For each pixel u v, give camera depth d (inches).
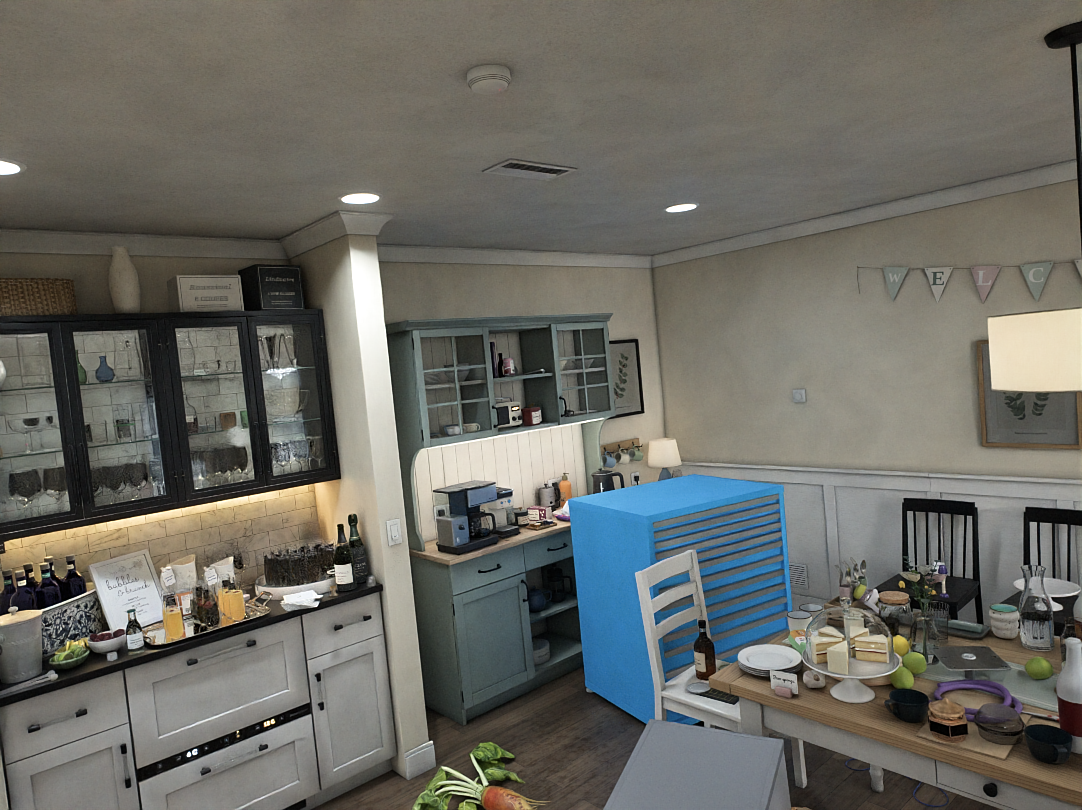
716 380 209.43
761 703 92.31
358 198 117.55
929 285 164.32
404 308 166.23
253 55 64.75
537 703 159.86
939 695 85.82
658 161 113.26
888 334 172.16
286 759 122.30
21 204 103.94
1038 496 152.26
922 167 134.96
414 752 135.32
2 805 95.53
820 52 76.20
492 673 157.41
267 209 120.12
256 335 131.54
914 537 168.50
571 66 73.74
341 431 139.29
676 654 140.62
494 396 165.58
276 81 70.66
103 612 125.89
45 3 53.39
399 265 165.62
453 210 133.83
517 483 185.16
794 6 65.17
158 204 110.78
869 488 179.29
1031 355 75.28
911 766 80.77
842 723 84.32
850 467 182.49
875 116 100.49
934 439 166.98
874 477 177.60
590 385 185.83
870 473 177.52
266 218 126.32
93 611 117.95
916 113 100.90
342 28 61.36
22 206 104.99
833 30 71.05
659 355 223.94
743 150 111.55
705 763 86.21
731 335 204.14
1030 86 93.86
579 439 199.70
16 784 98.12
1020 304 151.58
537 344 181.68
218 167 95.58
